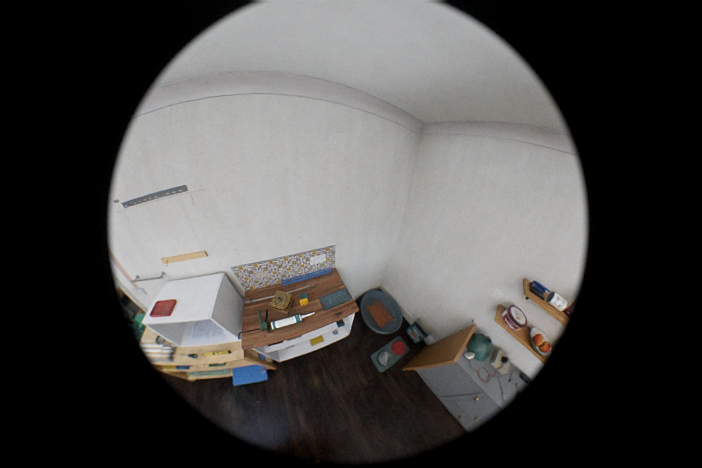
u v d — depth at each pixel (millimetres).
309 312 820
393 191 1179
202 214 522
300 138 635
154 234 354
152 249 359
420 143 1044
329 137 706
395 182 1140
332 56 299
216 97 318
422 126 931
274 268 922
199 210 504
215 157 455
